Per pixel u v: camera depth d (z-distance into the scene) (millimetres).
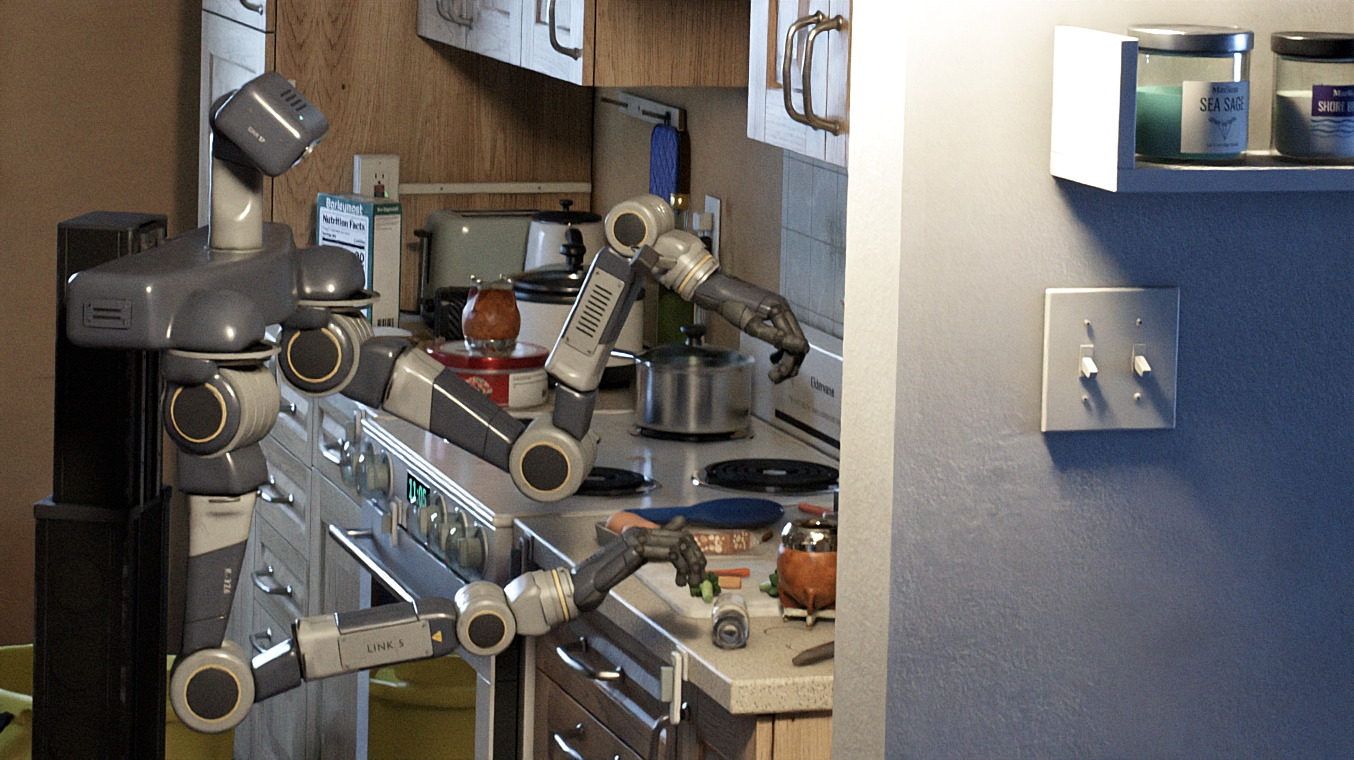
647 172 6479
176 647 7723
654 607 4386
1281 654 3084
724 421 5487
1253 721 3080
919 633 2985
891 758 2985
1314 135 2942
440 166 6710
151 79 7631
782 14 4823
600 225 6324
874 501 3008
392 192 6644
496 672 4916
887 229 2985
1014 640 3011
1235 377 3055
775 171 5846
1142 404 3025
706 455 5380
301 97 4323
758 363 5689
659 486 5120
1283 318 3065
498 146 6740
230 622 6862
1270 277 3059
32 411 7601
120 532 4240
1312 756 3099
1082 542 3023
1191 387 3044
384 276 6378
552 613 4097
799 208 5713
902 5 2958
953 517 2988
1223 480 3058
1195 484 3050
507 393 5702
